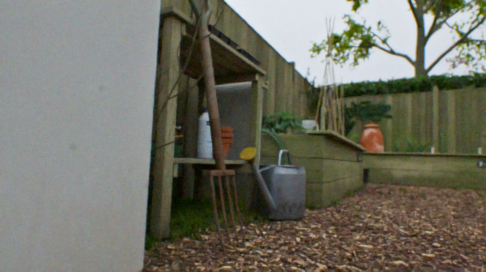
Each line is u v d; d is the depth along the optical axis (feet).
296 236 3.448
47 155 1.314
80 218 1.451
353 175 9.243
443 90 15.374
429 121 14.910
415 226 4.120
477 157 11.794
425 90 16.470
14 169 1.201
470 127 14.058
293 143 5.805
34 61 1.268
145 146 1.825
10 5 1.189
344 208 5.586
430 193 9.567
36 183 1.274
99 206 1.544
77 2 1.438
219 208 5.123
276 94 10.267
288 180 4.242
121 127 1.666
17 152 1.211
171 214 4.026
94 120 1.518
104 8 1.570
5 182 1.174
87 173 1.484
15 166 1.204
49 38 1.322
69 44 1.403
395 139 15.587
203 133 4.362
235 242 2.975
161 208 2.985
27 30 1.244
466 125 14.131
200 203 5.121
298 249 2.876
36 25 1.275
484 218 5.239
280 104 10.552
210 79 3.209
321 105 15.934
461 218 5.131
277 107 10.364
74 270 1.424
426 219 4.785
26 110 1.240
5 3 1.174
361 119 16.482
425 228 4.029
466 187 11.886
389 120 15.829
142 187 1.804
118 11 1.648
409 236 3.609
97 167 1.533
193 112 5.990
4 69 1.171
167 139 3.057
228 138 4.962
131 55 1.729
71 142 1.411
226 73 5.188
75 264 1.429
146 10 1.831
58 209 1.357
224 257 2.627
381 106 16.013
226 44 4.008
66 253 1.390
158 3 1.925
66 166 1.390
